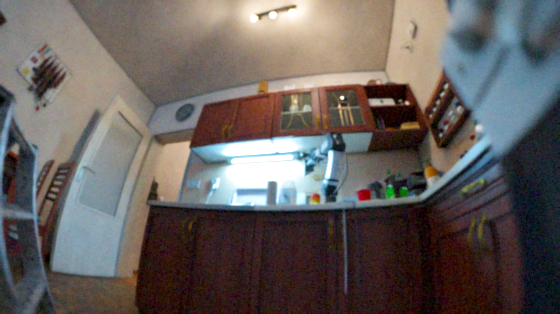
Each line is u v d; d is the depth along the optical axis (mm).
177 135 2379
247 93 2341
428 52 1053
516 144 103
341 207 860
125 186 1853
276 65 2151
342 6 1450
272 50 1968
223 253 898
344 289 699
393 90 1599
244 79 2353
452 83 821
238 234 934
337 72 2179
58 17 861
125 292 1162
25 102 763
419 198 782
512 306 157
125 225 1799
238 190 1685
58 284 615
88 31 1347
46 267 711
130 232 1847
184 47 1886
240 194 1662
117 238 1634
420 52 1164
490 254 301
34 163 344
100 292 909
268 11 1548
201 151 1728
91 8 1136
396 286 650
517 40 55
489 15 92
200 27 1681
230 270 848
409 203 799
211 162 1918
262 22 1666
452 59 188
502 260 253
